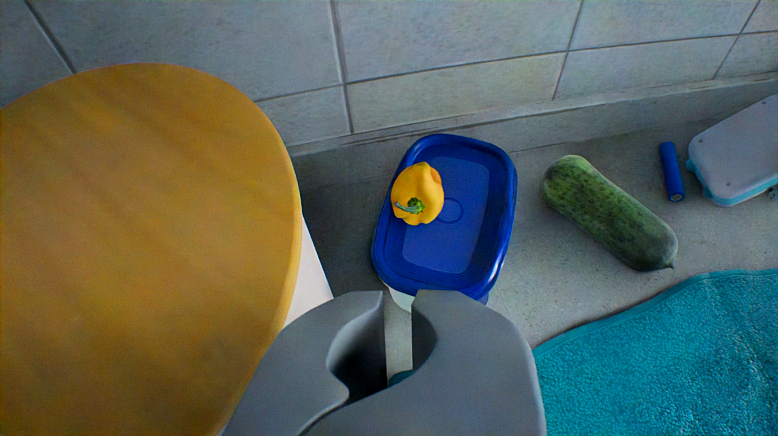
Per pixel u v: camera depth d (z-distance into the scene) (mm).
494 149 407
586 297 428
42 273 203
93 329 189
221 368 180
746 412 362
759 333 396
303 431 93
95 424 169
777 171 411
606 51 428
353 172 485
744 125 439
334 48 371
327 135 455
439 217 384
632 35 415
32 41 298
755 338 393
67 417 170
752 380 372
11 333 188
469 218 383
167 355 183
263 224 212
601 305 424
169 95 256
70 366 181
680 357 388
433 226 380
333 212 483
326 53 374
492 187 397
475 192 395
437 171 406
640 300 424
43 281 201
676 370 381
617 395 377
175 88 258
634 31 411
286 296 196
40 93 265
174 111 249
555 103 467
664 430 360
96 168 232
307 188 492
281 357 119
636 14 393
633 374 383
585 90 470
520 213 475
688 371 383
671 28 414
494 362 114
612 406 374
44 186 228
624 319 409
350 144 450
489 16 372
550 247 455
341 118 440
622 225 413
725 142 445
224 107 249
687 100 488
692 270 436
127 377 178
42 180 230
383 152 468
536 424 91
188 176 227
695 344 392
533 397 100
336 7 340
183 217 215
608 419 369
